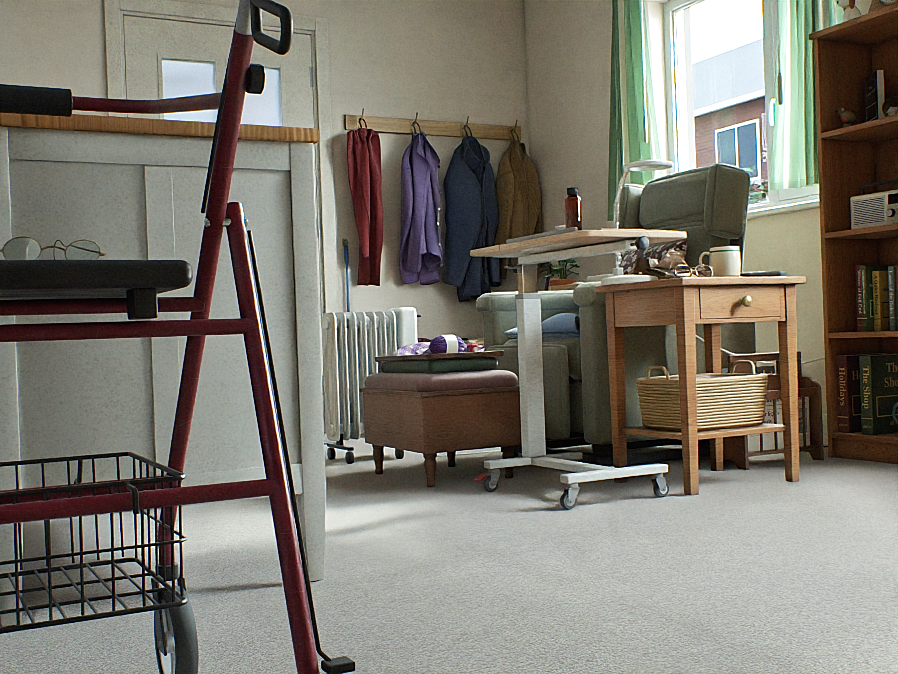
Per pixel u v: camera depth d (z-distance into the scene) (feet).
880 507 8.880
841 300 12.329
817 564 6.882
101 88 16.074
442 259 18.177
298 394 6.845
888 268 11.786
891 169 12.430
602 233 8.999
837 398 12.256
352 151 17.695
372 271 18.021
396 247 18.347
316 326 6.889
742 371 11.796
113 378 6.320
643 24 16.055
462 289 18.768
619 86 16.570
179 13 16.590
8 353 6.039
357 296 17.995
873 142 12.615
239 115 3.695
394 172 18.350
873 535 7.740
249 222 6.713
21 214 6.098
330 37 17.827
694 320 9.892
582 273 18.273
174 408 6.468
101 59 16.079
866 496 9.459
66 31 15.848
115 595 3.744
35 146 6.123
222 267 6.630
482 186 18.491
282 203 6.814
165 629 4.922
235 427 6.655
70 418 6.206
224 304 6.633
